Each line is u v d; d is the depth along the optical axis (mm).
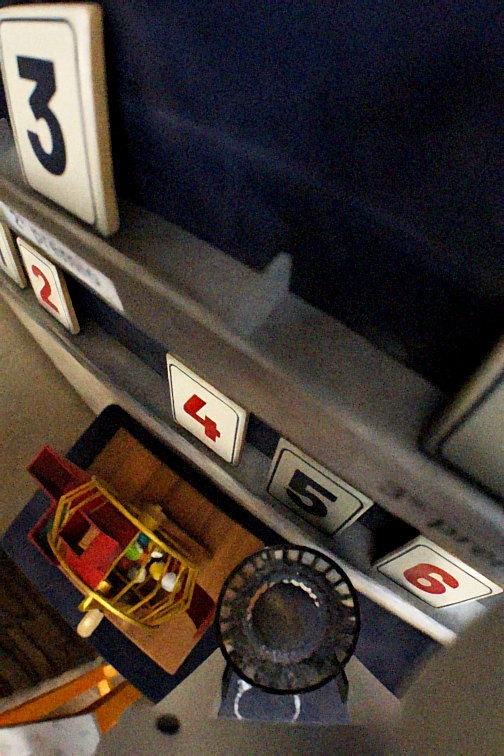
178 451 571
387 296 83
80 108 78
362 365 94
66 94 77
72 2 65
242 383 94
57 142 91
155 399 247
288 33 51
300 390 78
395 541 205
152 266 106
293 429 95
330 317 101
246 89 64
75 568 301
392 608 481
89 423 1333
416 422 89
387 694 128
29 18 66
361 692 131
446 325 77
